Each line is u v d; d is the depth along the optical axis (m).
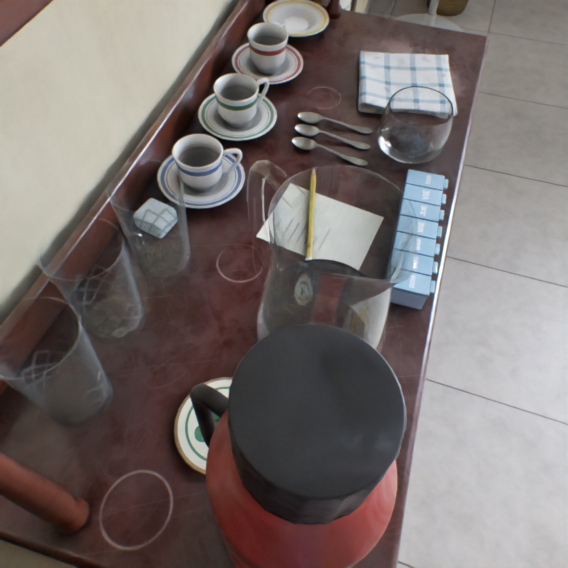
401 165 0.683
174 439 0.465
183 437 0.461
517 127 1.981
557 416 1.332
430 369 1.389
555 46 2.288
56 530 0.422
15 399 0.482
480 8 2.452
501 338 1.454
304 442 0.182
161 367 0.504
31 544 0.418
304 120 0.726
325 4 0.938
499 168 1.851
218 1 0.778
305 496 0.172
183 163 0.631
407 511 1.186
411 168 0.681
